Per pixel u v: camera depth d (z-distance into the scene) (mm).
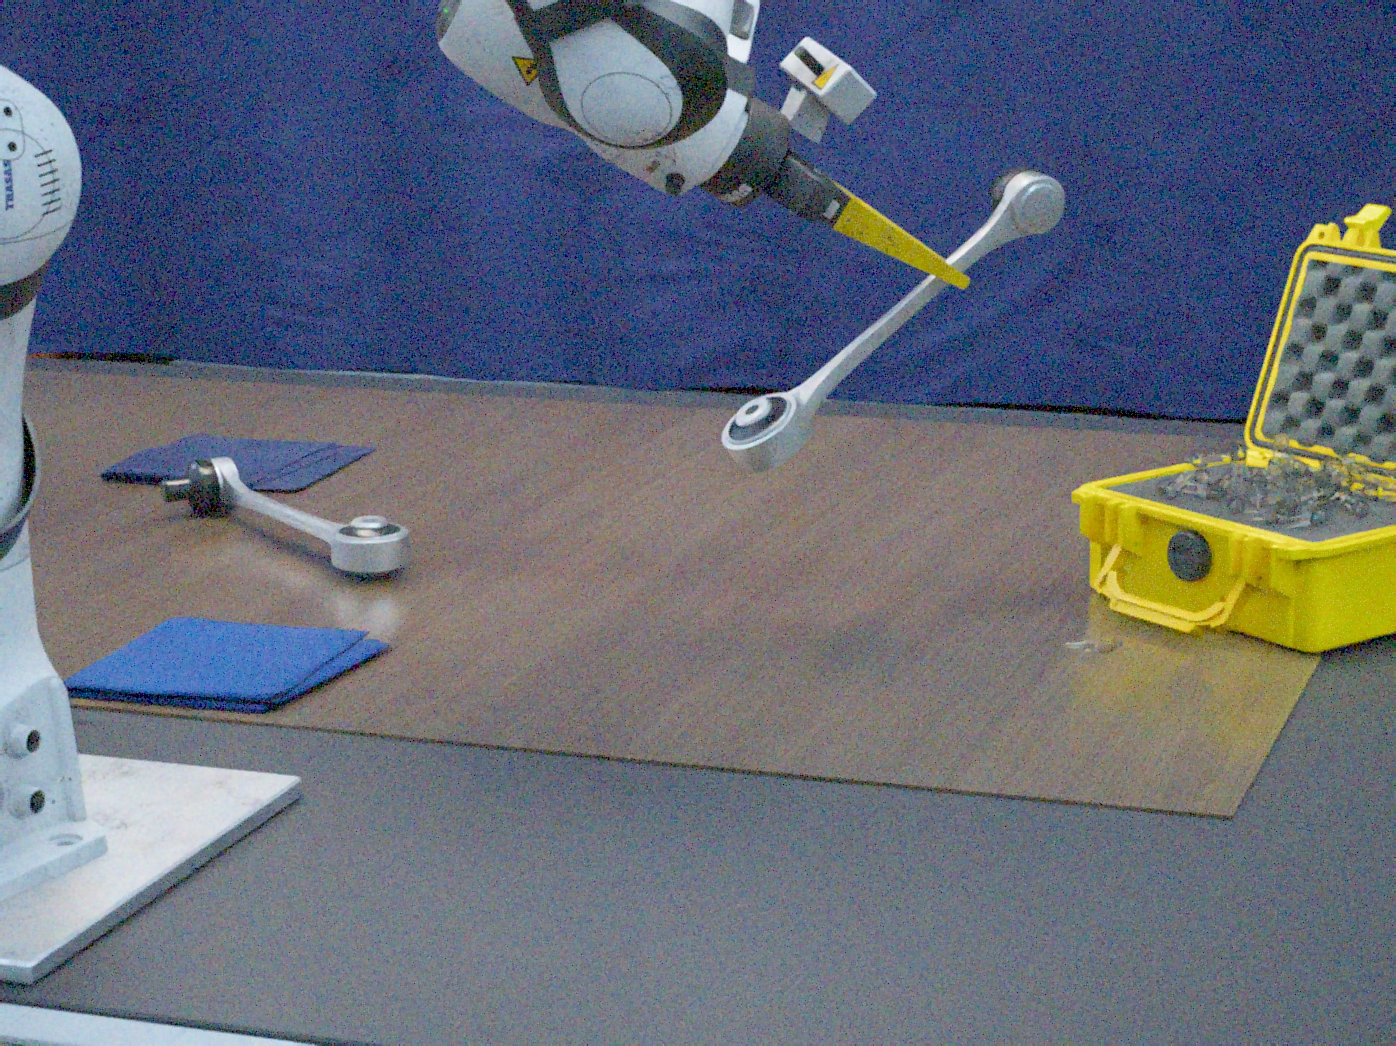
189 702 1781
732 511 2207
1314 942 1415
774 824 1580
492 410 2551
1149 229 2472
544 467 2349
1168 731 1708
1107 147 2476
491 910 1471
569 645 1889
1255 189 2445
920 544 2109
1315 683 1796
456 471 2341
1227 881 1491
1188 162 2445
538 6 1643
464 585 2026
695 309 2623
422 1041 1324
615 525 2173
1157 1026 1327
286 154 2697
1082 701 1763
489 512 2216
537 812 1603
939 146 2514
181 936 1445
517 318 2664
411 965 1406
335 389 2644
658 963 1404
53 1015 1365
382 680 1825
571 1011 1353
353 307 2725
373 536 2030
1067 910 1458
